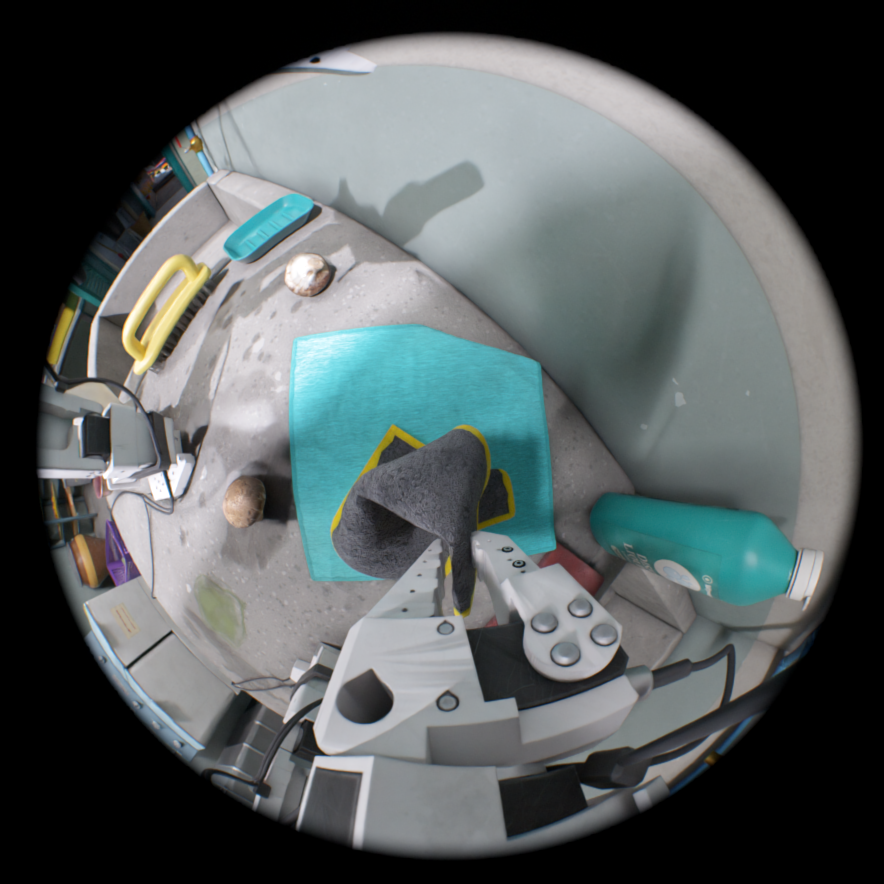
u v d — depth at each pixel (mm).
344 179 141
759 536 53
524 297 171
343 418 189
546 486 215
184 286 125
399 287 202
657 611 325
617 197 57
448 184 110
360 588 186
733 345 62
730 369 72
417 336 198
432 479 114
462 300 212
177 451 149
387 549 162
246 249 167
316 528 181
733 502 114
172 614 130
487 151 71
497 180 90
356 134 78
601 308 126
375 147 91
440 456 127
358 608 185
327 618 179
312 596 178
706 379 92
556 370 216
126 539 118
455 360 199
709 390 95
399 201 148
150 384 145
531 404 215
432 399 201
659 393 135
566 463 222
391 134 75
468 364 201
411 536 178
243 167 136
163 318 120
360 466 189
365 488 122
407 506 109
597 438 230
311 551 179
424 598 68
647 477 213
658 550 130
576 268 115
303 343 184
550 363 215
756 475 81
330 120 59
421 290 206
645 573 246
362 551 149
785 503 54
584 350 169
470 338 211
